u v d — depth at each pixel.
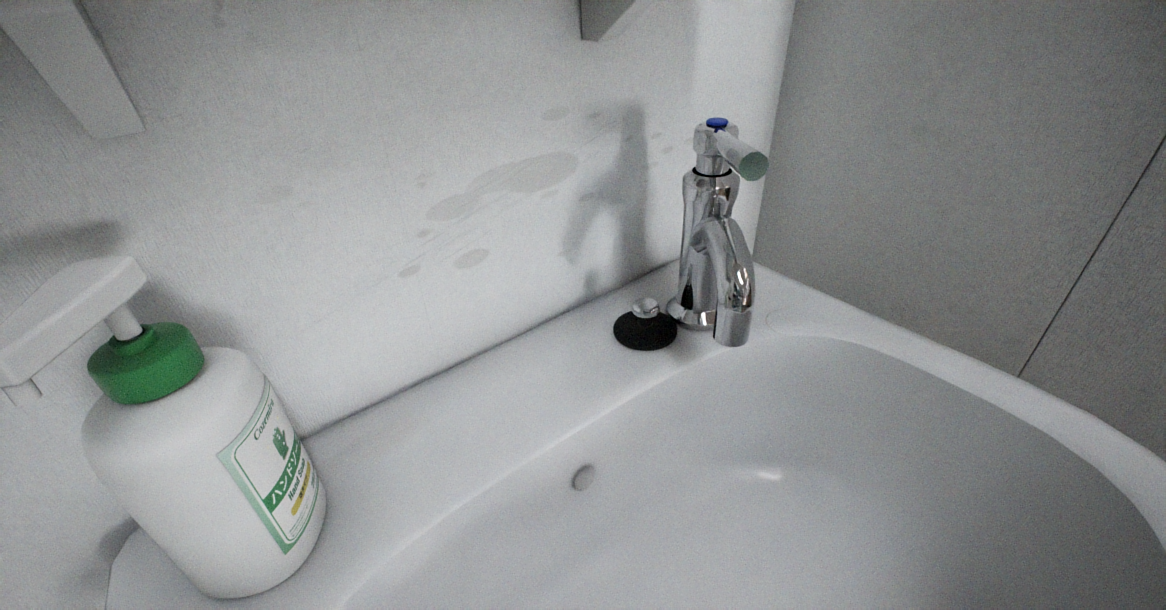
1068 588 0.301
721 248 0.309
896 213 0.440
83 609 0.306
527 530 0.344
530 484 0.328
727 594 0.382
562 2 0.315
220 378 0.221
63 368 0.248
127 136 0.225
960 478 0.360
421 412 0.351
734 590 0.384
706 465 0.438
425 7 0.272
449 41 0.286
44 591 0.289
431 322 0.363
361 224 0.303
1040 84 0.340
